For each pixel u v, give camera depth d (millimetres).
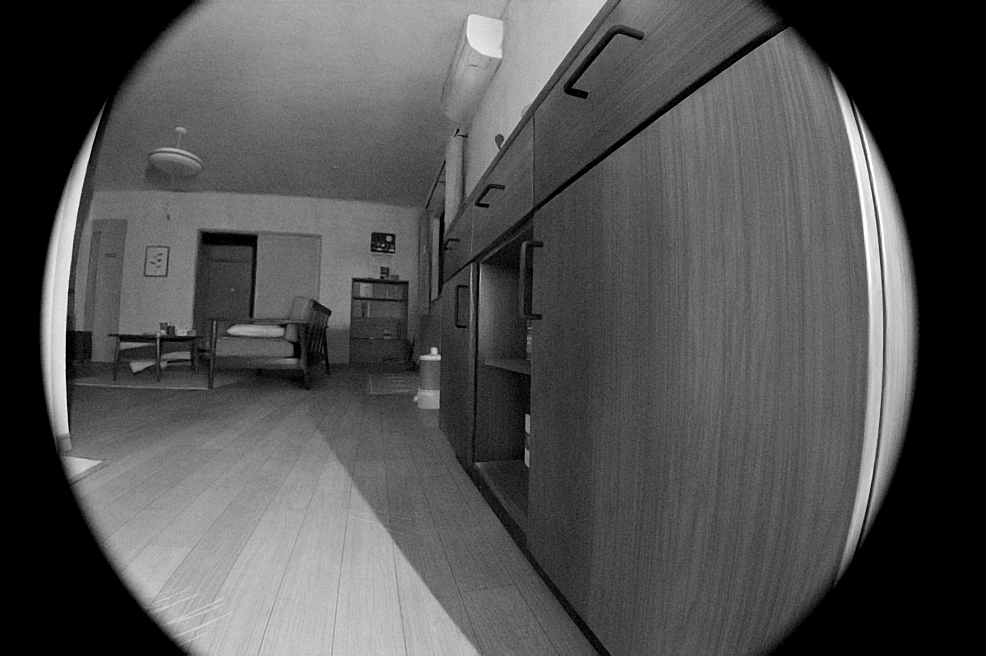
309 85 2886
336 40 2398
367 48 2495
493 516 916
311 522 841
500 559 724
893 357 170
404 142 3876
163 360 3266
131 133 3291
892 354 170
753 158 234
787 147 209
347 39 2395
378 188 5119
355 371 4856
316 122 3453
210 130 3461
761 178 229
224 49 2361
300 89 2932
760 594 211
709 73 268
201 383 3081
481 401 978
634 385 354
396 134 3714
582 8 1261
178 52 2283
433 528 846
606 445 394
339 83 2882
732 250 253
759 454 227
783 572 198
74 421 1458
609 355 395
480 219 913
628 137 377
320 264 5460
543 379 547
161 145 3643
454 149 2949
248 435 1562
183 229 4960
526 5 1804
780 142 213
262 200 5259
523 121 648
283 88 2902
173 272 4919
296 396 2680
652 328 333
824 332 191
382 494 1029
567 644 492
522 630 524
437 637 505
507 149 735
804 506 193
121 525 695
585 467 431
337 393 2898
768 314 226
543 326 552
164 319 4877
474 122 2826
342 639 487
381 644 484
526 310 1017
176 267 4931
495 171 805
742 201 244
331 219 5517
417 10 2161
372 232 5670
